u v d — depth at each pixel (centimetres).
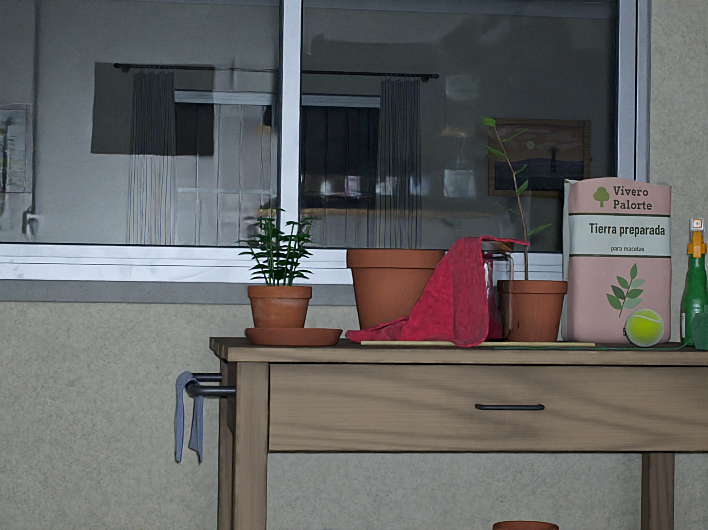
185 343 300.3
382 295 285.0
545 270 311.6
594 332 293.3
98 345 298.1
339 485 303.8
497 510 307.9
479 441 253.8
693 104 314.5
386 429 251.8
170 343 299.9
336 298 303.6
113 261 300.4
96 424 297.9
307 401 250.2
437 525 306.2
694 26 314.7
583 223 293.8
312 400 250.3
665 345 286.6
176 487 299.6
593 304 293.3
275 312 284.1
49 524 296.4
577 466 310.1
